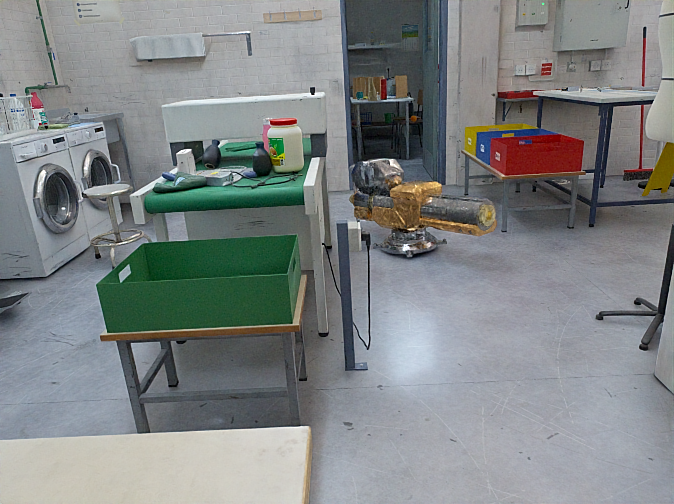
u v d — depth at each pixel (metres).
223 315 1.507
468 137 4.311
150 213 1.962
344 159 4.947
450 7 4.492
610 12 4.327
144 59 4.598
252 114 2.378
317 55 4.630
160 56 4.503
